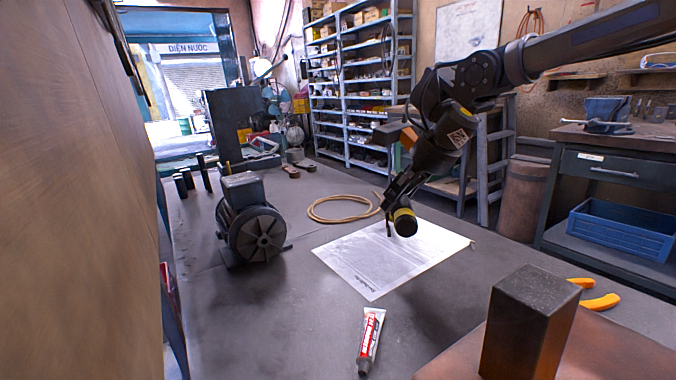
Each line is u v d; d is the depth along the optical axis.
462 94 0.398
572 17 1.875
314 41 4.040
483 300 0.470
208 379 0.381
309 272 0.577
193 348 0.430
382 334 0.425
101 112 0.375
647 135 1.257
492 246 0.608
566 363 0.259
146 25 6.681
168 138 8.485
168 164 1.700
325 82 4.080
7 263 0.106
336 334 0.432
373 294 0.503
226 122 1.211
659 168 1.224
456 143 0.447
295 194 0.988
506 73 0.353
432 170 0.478
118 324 0.200
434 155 0.460
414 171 0.493
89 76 0.370
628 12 0.257
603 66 1.811
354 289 0.520
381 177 3.669
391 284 0.523
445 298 0.481
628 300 0.446
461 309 0.456
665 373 0.244
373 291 0.510
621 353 0.264
